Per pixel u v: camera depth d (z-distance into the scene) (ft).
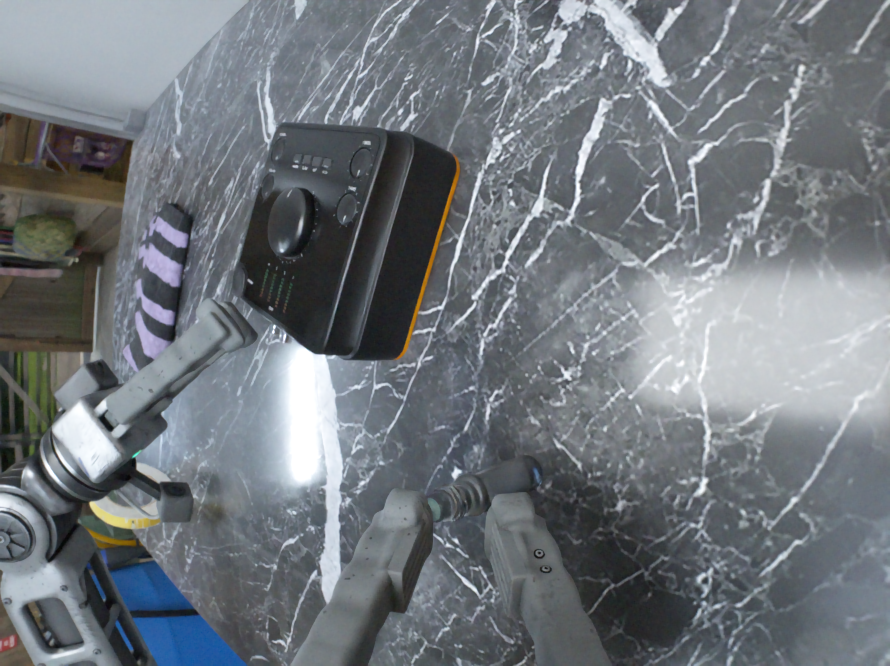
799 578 0.523
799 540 0.530
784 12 0.535
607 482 0.724
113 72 2.133
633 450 0.699
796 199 0.548
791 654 0.516
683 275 0.657
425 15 1.013
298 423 1.277
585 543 0.741
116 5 1.602
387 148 0.797
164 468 2.060
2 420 52.034
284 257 0.978
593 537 0.733
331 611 0.438
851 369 0.502
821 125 0.518
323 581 1.204
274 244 0.951
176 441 1.932
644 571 0.673
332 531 1.175
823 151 0.519
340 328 0.871
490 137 0.886
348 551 1.133
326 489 1.191
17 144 12.053
